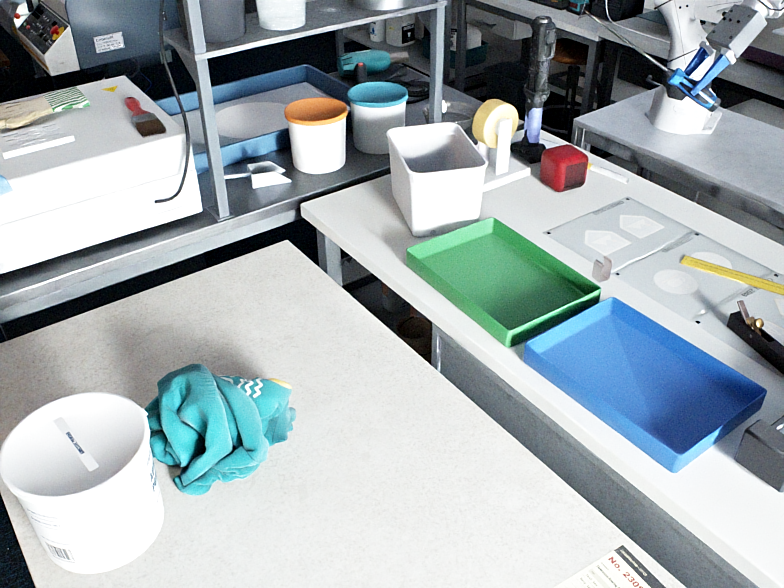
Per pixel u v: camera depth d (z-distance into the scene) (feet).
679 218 5.507
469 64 14.650
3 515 7.022
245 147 6.261
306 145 5.971
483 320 4.451
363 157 6.348
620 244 5.229
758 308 4.629
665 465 3.602
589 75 11.082
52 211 4.930
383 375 4.568
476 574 3.468
